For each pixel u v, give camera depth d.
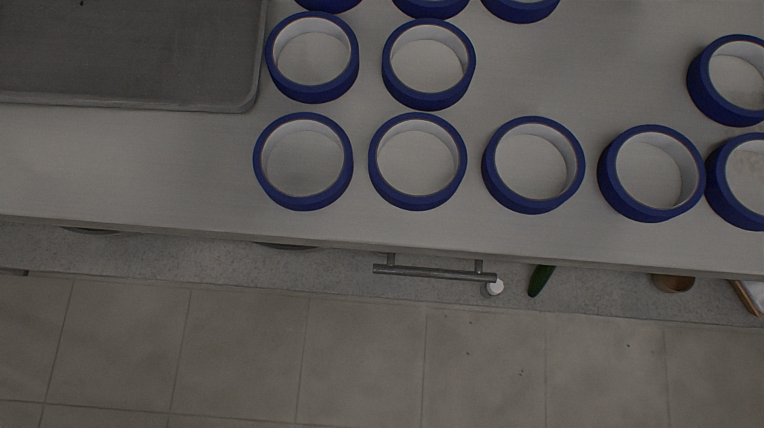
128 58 0.555
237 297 1.356
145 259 1.219
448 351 1.329
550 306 1.206
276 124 0.511
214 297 1.355
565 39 0.572
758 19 0.584
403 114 0.516
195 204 0.514
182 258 1.221
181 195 0.516
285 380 1.303
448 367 1.319
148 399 1.285
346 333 1.337
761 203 0.525
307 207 0.500
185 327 1.334
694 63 0.551
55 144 0.528
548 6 0.555
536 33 0.574
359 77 0.555
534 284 1.188
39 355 1.309
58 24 0.565
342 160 0.529
